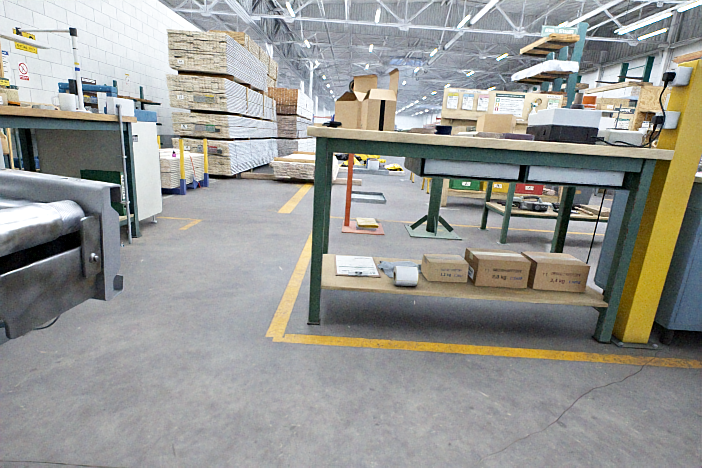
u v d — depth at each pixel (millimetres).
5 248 489
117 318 1763
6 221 491
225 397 1295
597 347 1793
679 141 1609
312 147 14929
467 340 1775
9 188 628
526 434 1221
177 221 3578
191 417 1198
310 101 13712
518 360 1639
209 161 6538
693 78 1550
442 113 5613
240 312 1897
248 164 7681
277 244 3068
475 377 1499
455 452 1131
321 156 1629
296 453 1090
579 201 5491
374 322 1887
